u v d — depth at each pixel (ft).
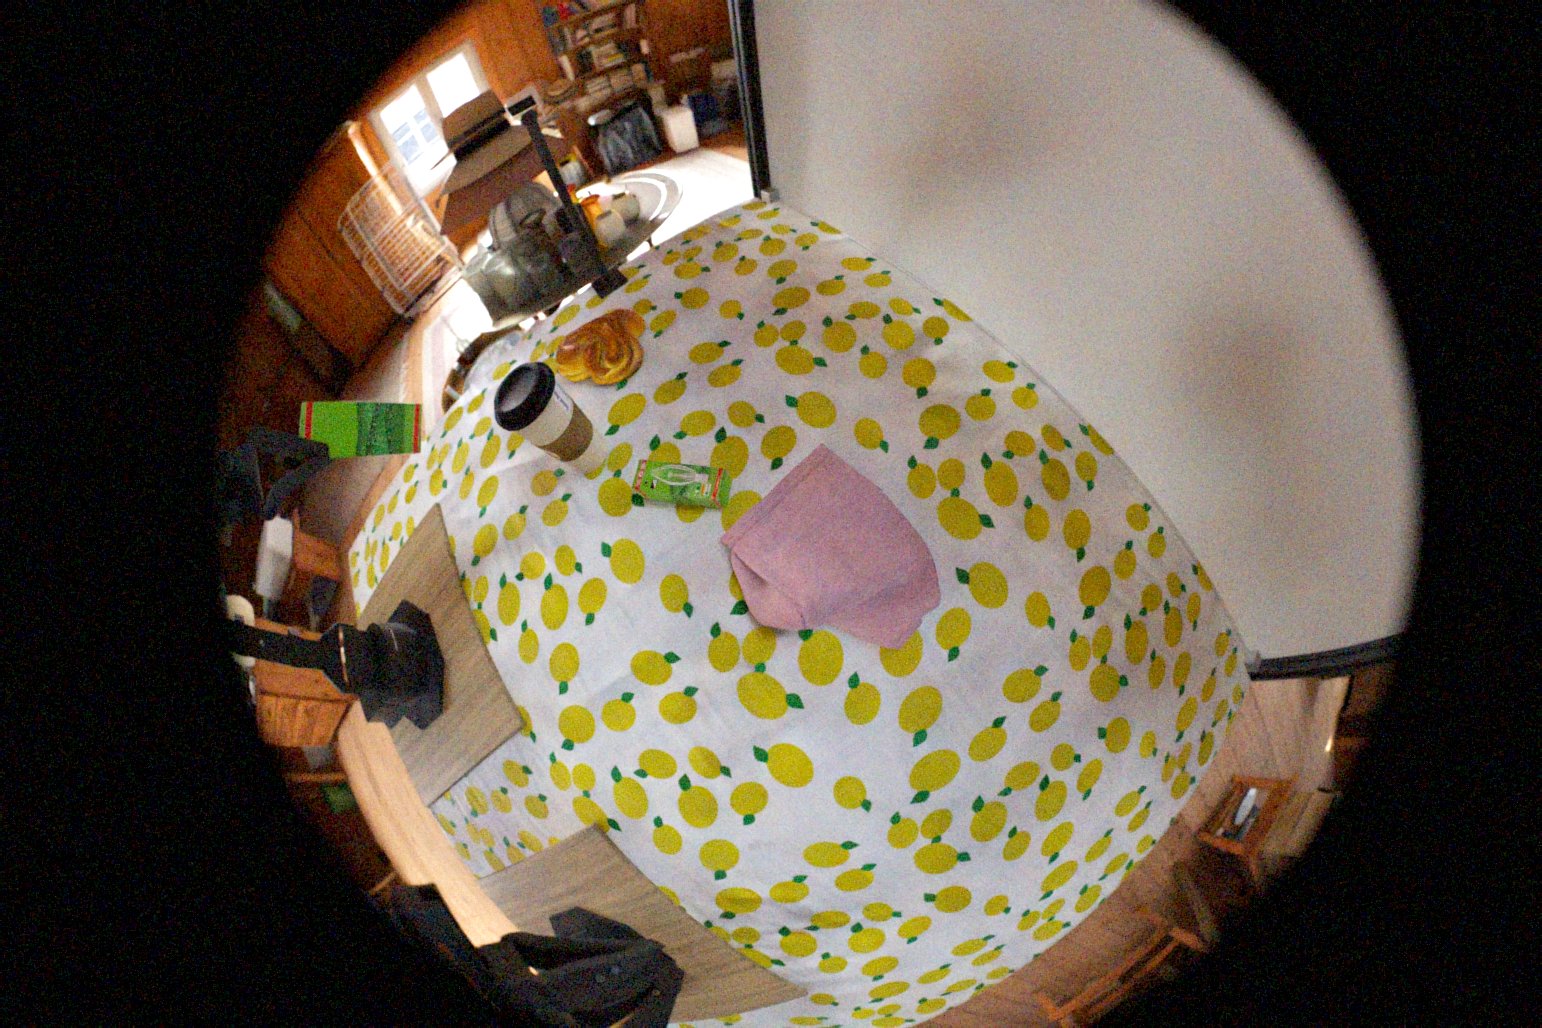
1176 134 0.409
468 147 1.420
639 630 1.305
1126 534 1.393
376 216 3.100
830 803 1.092
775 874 0.978
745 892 0.940
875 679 1.248
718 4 4.844
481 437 1.605
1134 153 0.586
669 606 1.337
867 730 1.187
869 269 1.895
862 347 1.703
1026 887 0.879
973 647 1.274
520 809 0.992
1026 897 0.855
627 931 0.751
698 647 1.289
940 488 1.475
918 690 1.230
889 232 1.761
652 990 0.183
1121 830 0.917
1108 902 2.021
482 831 0.898
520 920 0.660
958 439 1.545
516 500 1.480
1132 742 1.078
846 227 1.968
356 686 0.678
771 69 1.232
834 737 1.180
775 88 1.350
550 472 1.523
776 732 1.188
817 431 1.561
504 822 0.948
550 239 2.710
